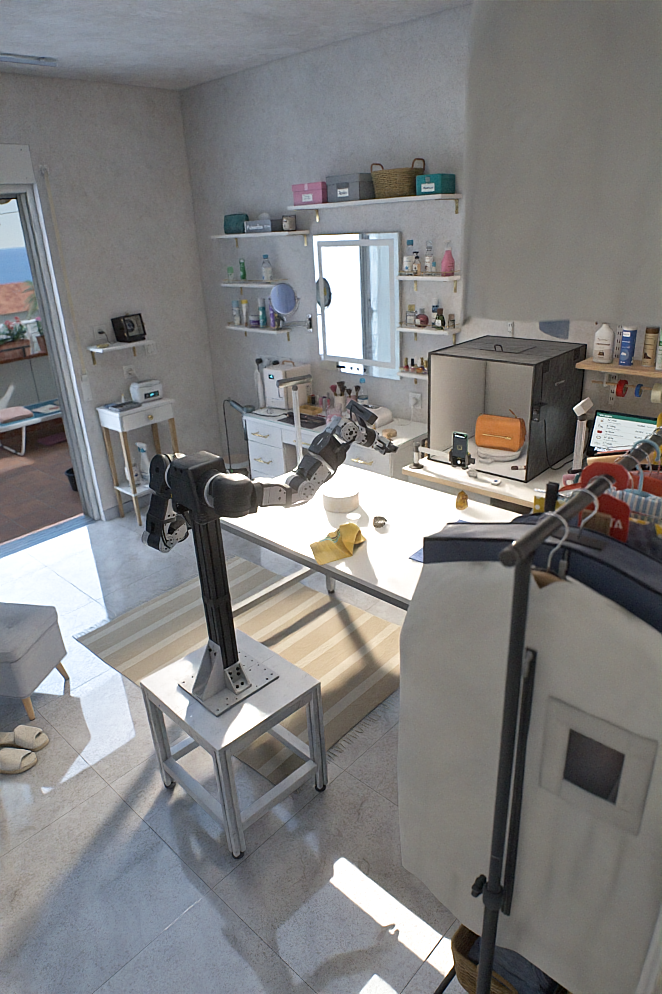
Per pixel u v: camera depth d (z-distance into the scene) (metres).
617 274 0.836
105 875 1.954
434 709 1.204
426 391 3.523
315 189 3.372
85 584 3.633
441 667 1.152
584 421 1.874
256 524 2.507
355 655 2.907
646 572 0.984
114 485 4.372
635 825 0.973
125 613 3.323
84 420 4.139
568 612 0.938
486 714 1.115
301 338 4.049
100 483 4.333
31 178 3.541
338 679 2.760
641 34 0.729
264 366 4.369
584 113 0.799
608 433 2.813
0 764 2.337
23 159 3.486
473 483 2.697
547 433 2.713
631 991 1.114
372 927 1.768
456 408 3.052
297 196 3.465
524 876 1.188
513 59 0.833
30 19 2.539
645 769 0.927
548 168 0.849
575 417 2.903
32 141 3.498
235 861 1.982
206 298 4.570
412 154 3.105
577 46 0.775
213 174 4.103
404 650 1.223
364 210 3.406
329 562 2.194
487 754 1.146
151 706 2.096
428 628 1.148
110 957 1.720
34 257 3.809
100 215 3.887
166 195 4.176
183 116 4.115
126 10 2.528
